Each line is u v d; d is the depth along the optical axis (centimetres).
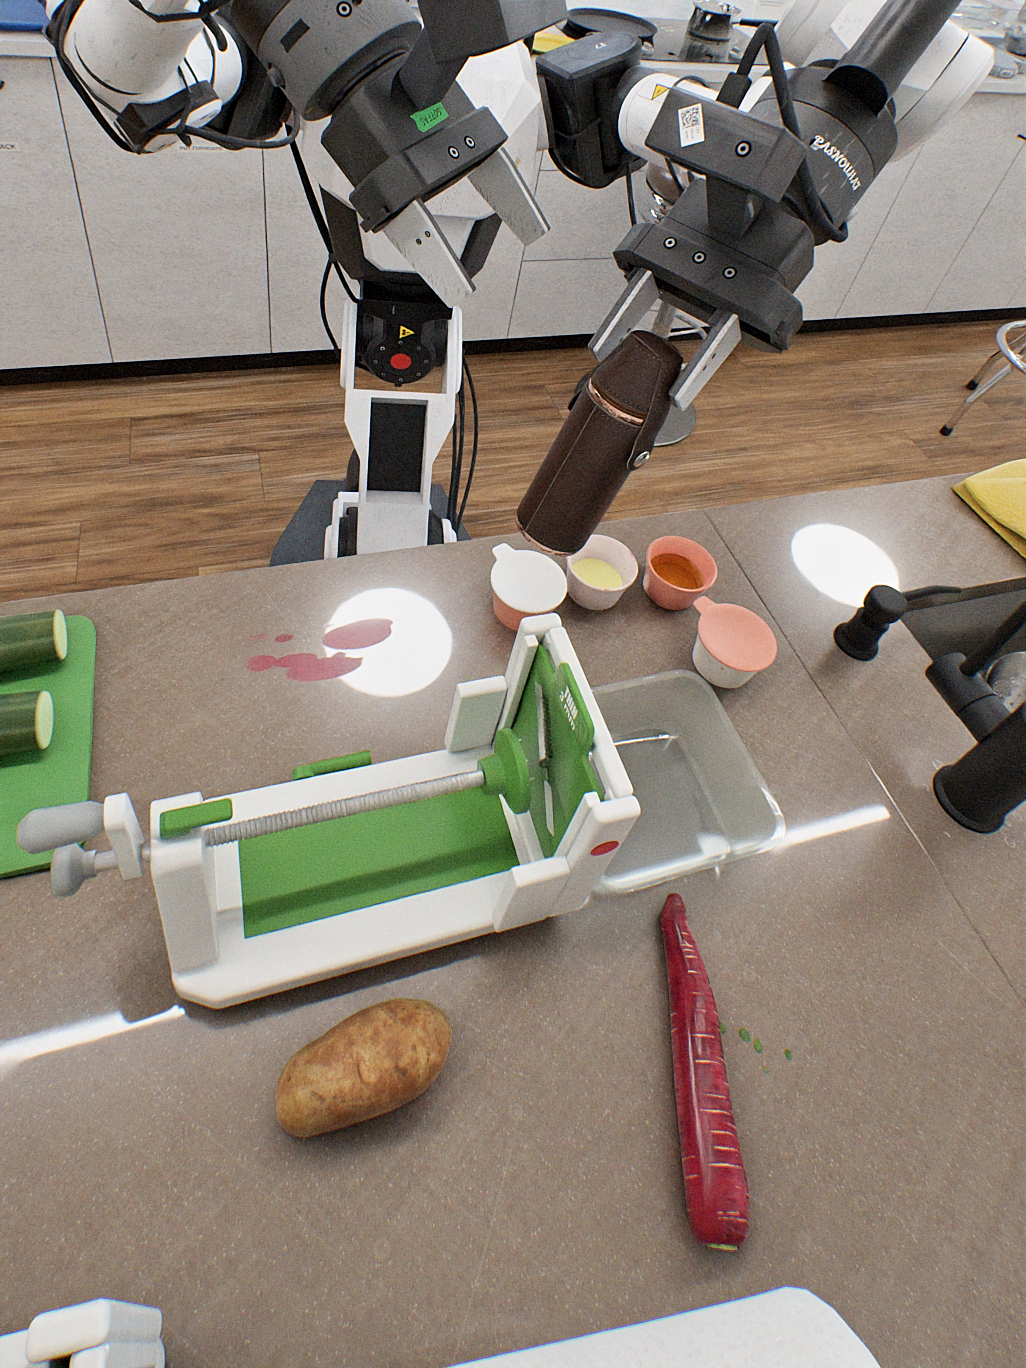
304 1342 41.9
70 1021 50.6
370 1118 48.9
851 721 73.8
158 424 221.1
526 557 77.5
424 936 53.5
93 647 68.9
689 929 57.5
